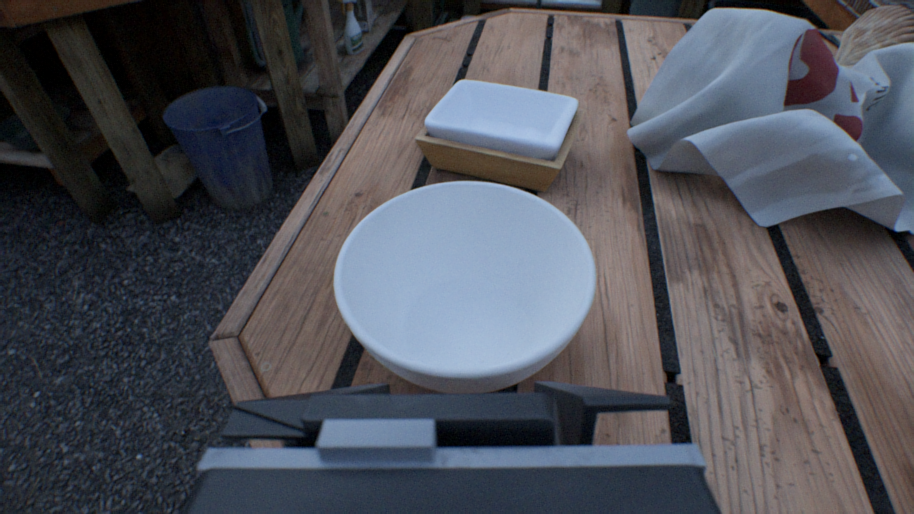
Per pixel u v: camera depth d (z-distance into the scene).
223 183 1.574
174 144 1.933
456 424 0.100
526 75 0.570
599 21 0.691
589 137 0.474
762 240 0.371
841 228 0.379
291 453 0.100
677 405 0.276
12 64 1.282
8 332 1.313
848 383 0.283
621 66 0.588
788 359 0.296
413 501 0.089
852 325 0.313
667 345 0.305
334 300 0.333
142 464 1.060
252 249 1.538
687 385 0.285
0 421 1.129
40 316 1.349
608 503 0.087
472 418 0.099
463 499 0.089
